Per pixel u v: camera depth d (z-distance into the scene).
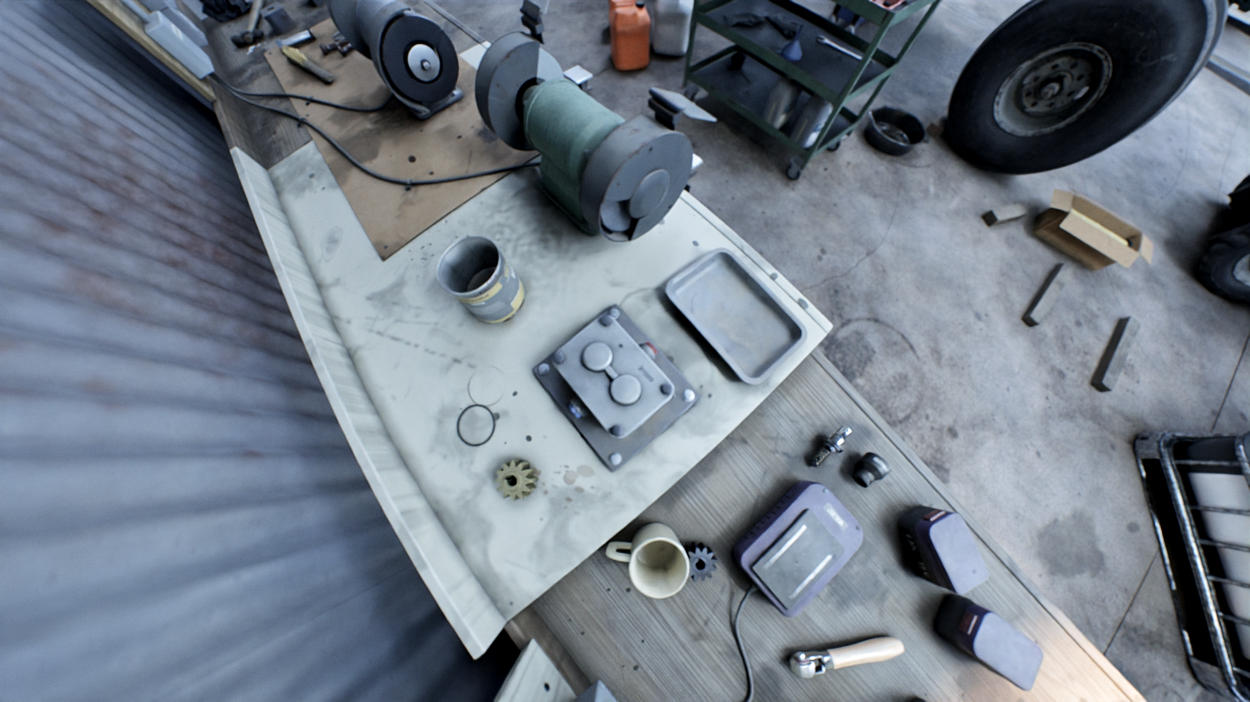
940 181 1.807
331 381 0.418
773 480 0.504
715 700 0.415
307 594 0.312
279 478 0.373
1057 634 0.412
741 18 1.494
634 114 2.005
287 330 0.573
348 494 0.443
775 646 0.433
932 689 0.403
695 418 0.459
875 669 0.416
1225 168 1.831
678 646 0.439
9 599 0.156
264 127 0.695
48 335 0.247
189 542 0.249
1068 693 0.388
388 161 0.624
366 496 0.474
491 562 0.410
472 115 0.653
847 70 1.377
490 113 0.452
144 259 0.368
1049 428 1.355
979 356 1.473
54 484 0.197
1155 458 1.217
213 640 0.223
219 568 0.255
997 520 1.251
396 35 0.473
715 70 1.845
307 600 0.305
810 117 1.474
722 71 1.842
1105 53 1.163
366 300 0.531
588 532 0.420
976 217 1.723
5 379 0.208
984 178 1.813
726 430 0.453
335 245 0.570
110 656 0.174
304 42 0.800
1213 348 1.437
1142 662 1.052
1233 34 2.351
